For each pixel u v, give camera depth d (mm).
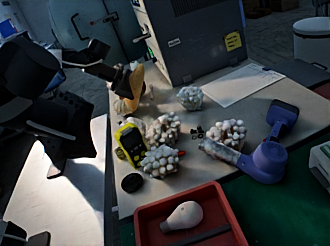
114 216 1508
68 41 1634
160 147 617
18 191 777
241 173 578
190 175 604
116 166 726
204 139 535
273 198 474
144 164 605
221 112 787
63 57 691
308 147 549
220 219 472
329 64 1388
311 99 692
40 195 723
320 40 1312
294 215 427
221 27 953
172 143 696
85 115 355
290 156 547
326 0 2431
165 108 924
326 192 439
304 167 508
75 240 540
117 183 662
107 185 705
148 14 857
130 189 605
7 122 272
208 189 500
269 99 762
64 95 370
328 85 1050
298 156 538
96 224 564
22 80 248
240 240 375
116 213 1385
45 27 5872
